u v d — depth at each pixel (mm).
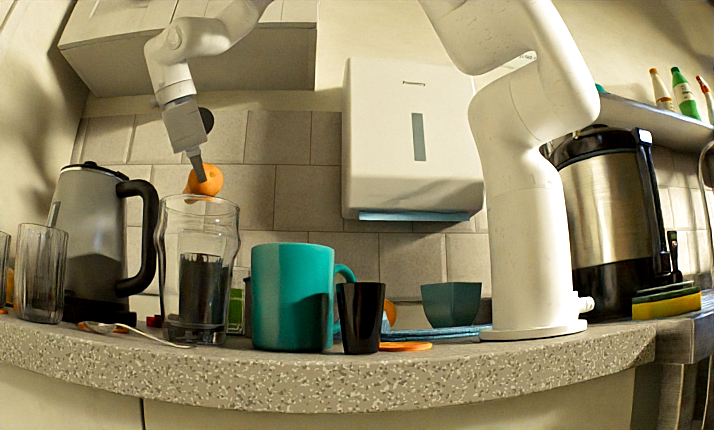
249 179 892
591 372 284
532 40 381
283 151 917
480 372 278
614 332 297
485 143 453
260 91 960
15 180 620
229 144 909
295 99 963
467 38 436
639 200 564
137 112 915
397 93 838
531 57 1082
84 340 252
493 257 429
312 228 879
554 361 285
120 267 492
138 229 836
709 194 1053
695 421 833
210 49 650
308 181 905
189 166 886
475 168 812
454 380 275
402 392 269
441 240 901
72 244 435
